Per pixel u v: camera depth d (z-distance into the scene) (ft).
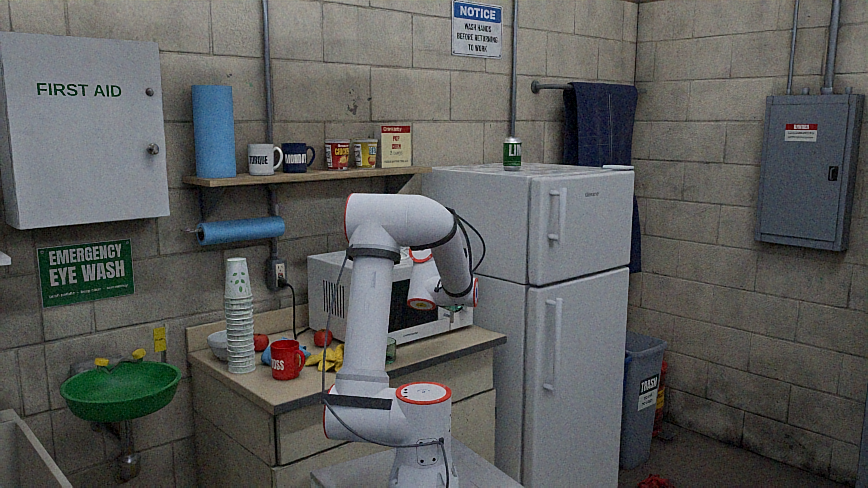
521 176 7.588
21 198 5.647
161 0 6.650
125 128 6.112
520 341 7.883
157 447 7.230
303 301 8.184
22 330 6.233
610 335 8.670
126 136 6.126
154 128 6.279
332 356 7.103
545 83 10.567
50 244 6.290
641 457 10.890
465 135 9.587
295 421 6.231
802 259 10.418
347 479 4.932
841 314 10.105
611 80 11.700
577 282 8.051
